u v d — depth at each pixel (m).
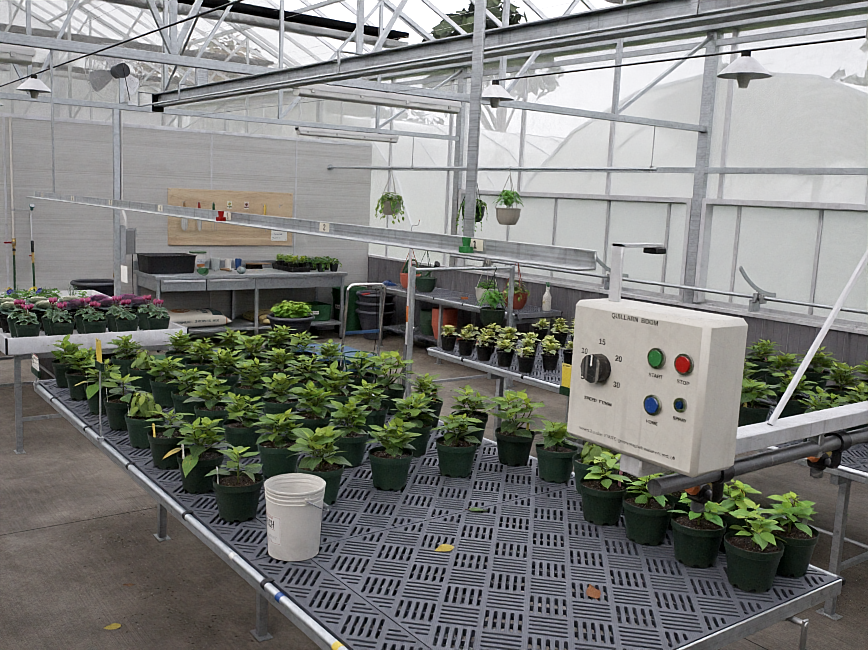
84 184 9.441
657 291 8.004
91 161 9.448
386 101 5.427
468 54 2.908
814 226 6.748
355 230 2.069
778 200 6.902
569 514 3.022
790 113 6.781
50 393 4.403
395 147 11.170
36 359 4.494
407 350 7.649
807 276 6.816
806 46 6.647
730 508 2.718
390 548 2.681
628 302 1.287
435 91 5.656
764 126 6.966
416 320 10.915
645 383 1.193
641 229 8.116
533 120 9.098
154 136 9.810
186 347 4.644
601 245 8.525
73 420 3.953
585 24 2.481
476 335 6.175
